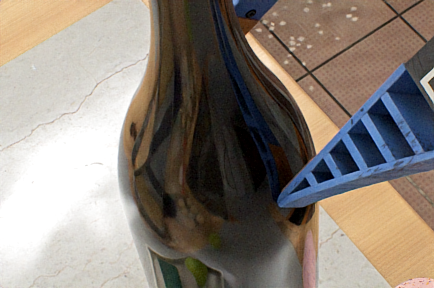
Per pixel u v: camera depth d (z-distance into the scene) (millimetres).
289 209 454
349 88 1918
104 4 904
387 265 771
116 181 818
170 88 400
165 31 377
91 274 781
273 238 459
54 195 815
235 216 440
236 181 428
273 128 429
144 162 436
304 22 1995
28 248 795
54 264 787
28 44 889
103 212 805
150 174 436
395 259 773
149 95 415
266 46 1975
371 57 1947
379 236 782
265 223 449
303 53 1961
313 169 430
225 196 432
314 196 437
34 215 808
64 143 838
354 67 1939
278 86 440
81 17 899
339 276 768
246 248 456
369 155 416
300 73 1940
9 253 794
